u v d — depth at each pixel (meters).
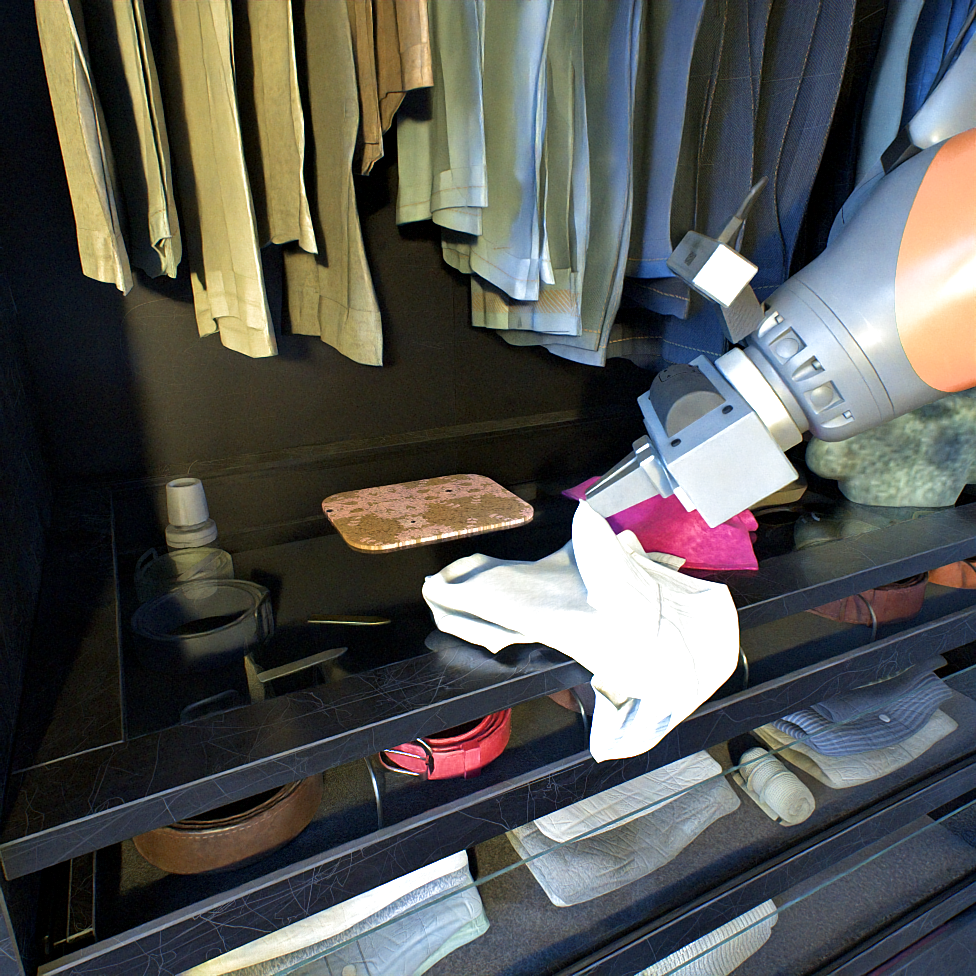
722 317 0.422
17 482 0.534
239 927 0.385
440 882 0.537
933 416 0.655
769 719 0.557
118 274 0.419
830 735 0.732
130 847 0.444
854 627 0.679
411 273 0.901
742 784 0.729
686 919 0.586
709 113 0.624
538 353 1.020
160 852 0.420
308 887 0.399
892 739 0.743
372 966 0.518
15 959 0.329
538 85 0.507
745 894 0.617
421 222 0.888
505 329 0.796
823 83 0.617
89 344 0.764
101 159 0.416
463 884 0.563
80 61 0.396
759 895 0.628
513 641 0.449
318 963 0.519
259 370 0.851
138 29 0.437
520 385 1.022
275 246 0.819
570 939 0.583
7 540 0.458
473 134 0.541
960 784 0.747
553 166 0.598
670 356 0.752
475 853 0.661
